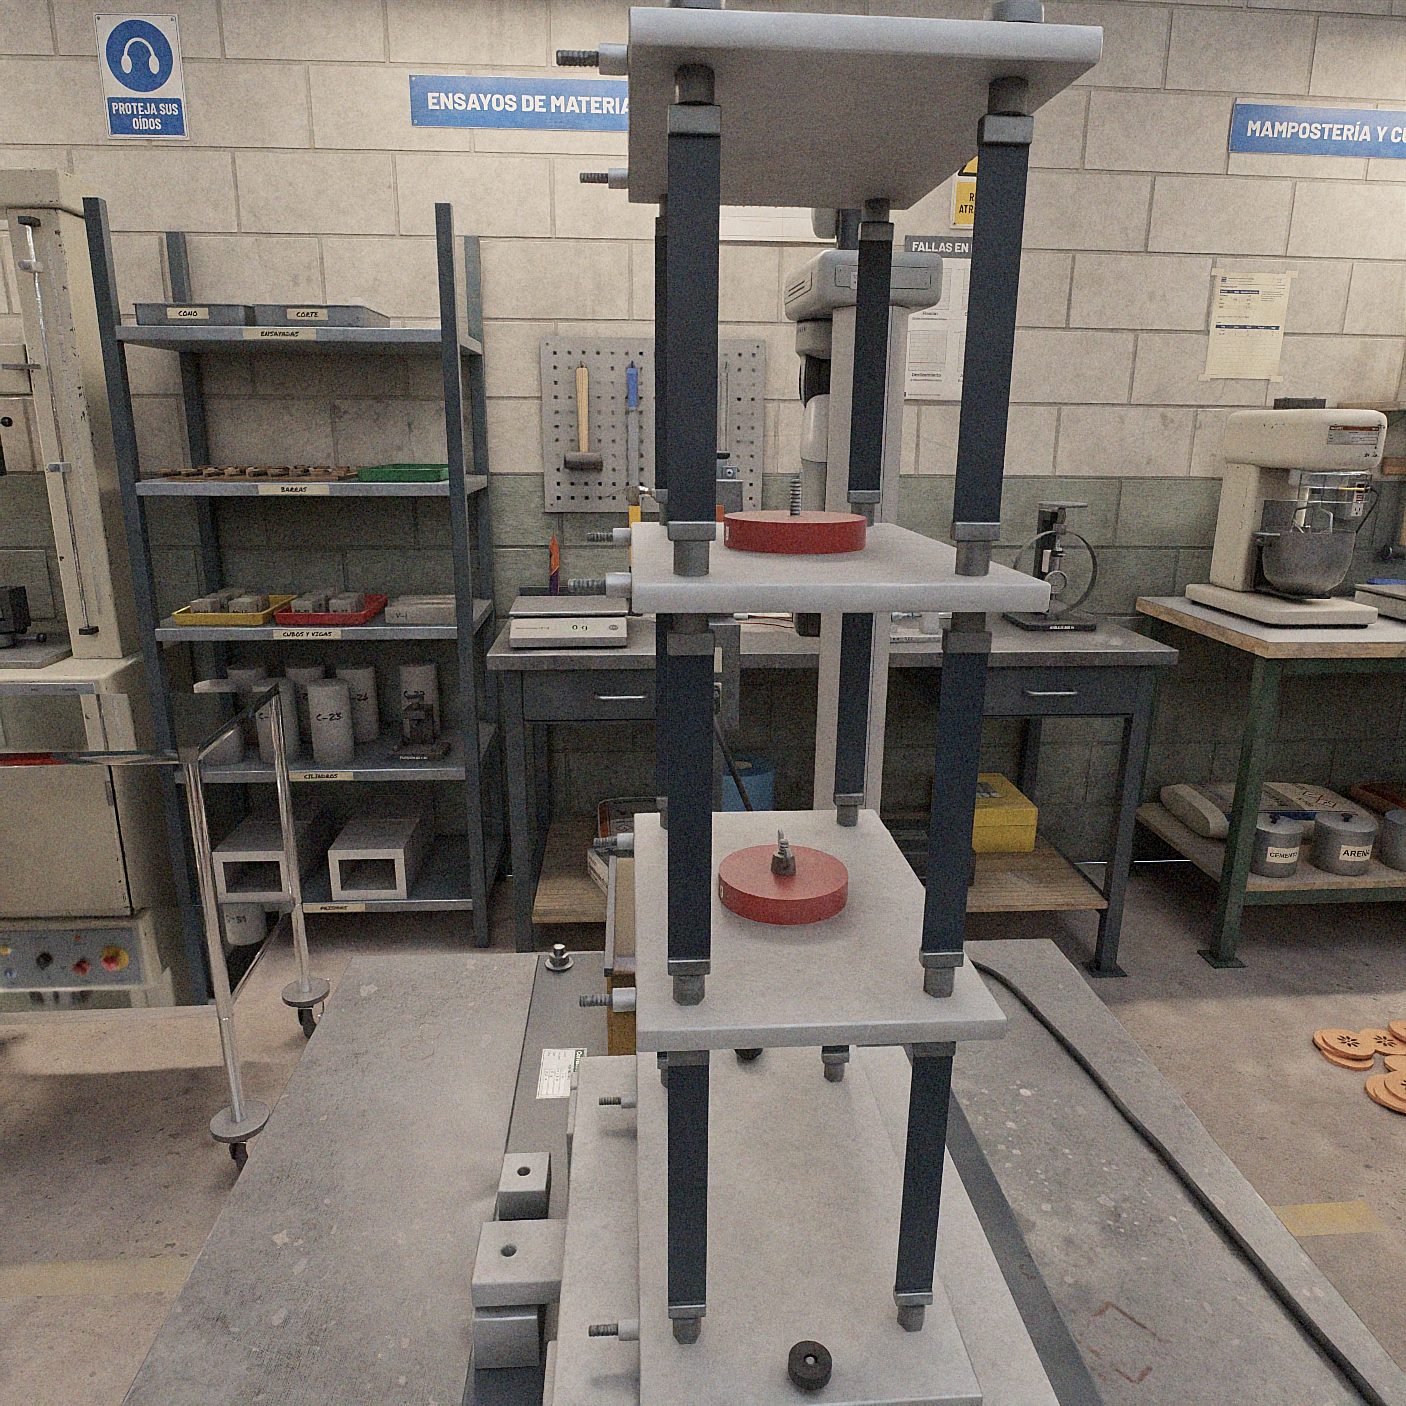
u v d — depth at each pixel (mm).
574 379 2679
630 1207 635
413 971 1082
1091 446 2838
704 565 415
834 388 1609
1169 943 2685
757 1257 572
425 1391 609
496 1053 942
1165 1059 2188
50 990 1784
